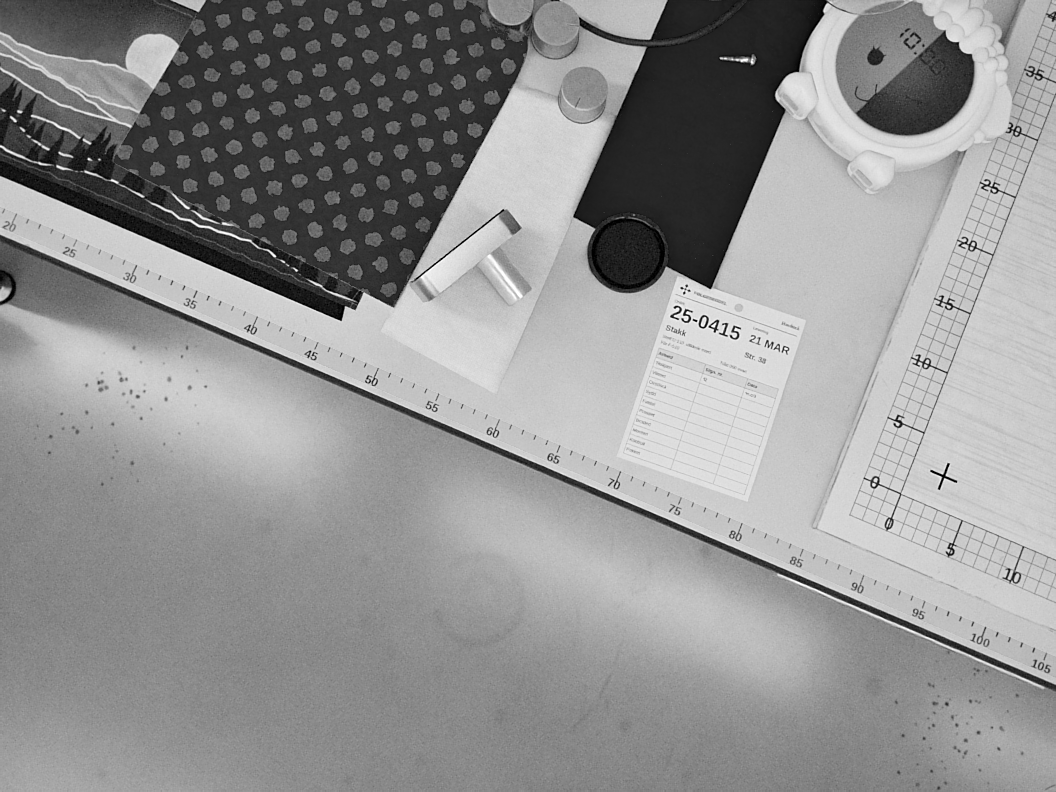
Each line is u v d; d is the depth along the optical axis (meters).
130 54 0.848
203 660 1.679
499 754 1.680
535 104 0.855
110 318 1.727
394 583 1.700
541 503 1.721
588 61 0.862
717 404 0.836
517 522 1.716
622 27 0.865
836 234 0.854
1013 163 0.852
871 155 0.813
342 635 1.690
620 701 1.694
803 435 0.837
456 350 0.834
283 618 1.689
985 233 0.846
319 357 0.830
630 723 1.691
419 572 1.703
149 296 0.831
